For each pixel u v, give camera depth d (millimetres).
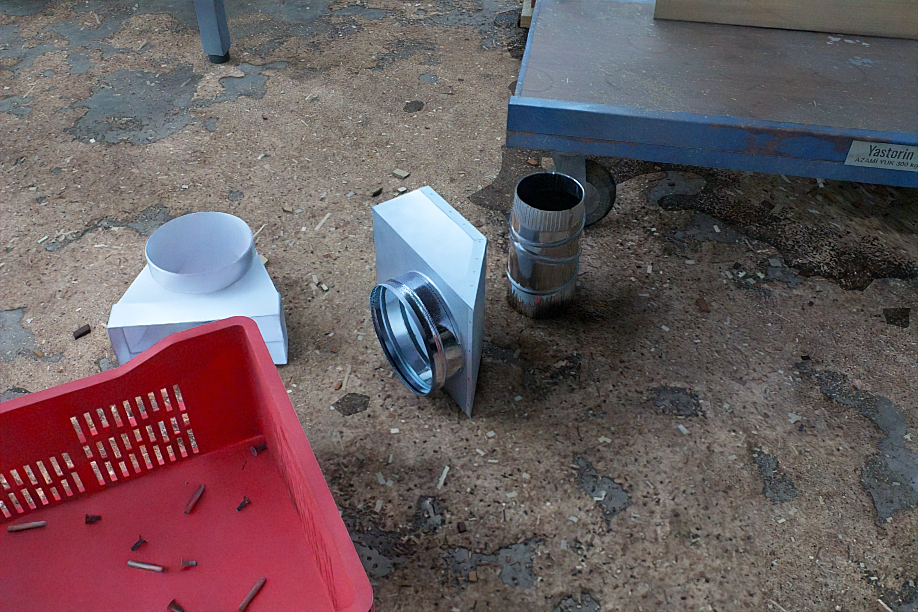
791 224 1450
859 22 1503
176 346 945
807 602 951
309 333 1252
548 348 1235
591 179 1368
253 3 2077
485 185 1530
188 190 1509
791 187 1521
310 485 806
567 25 1534
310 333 1252
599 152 1300
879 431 1130
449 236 1103
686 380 1192
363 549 994
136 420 987
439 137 1645
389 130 1661
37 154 1586
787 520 1029
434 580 966
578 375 1197
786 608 946
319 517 808
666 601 950
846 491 1060
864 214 1463
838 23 1509
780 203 1491
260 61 1861
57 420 937
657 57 1448
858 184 1520
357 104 1732
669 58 1446
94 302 1295
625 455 1097
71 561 962
